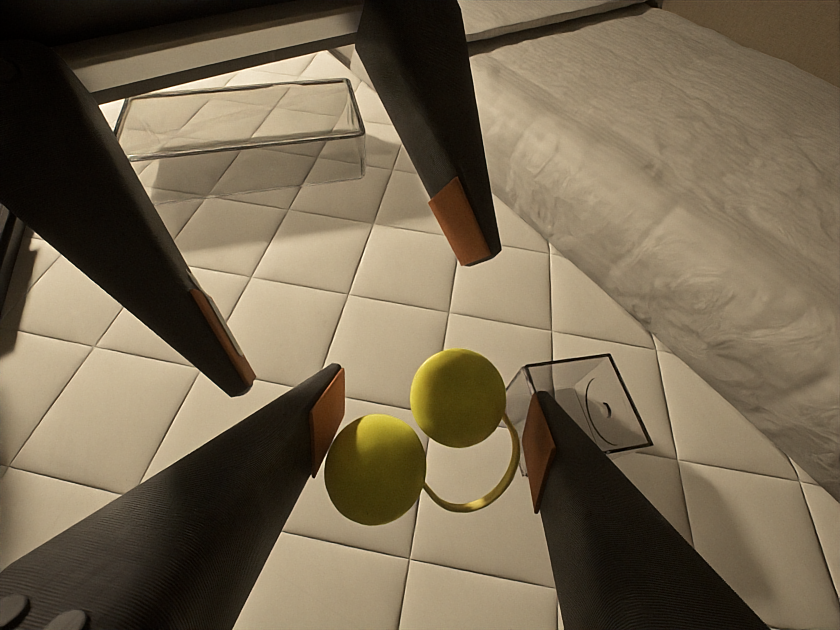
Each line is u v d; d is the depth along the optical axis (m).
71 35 0.076
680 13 1.517
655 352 0.390
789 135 0.799
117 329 0.368
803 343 0.515
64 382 0.335
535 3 1.023
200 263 0.420
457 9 0.103
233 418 0.327
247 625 0.250
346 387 0.349
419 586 0.268
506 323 0.400
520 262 0.449
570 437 0.085
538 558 0.282
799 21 1.249
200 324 0.077
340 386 0.109
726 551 0.291
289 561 0.272
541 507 0.088
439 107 0.100
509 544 0.286
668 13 1.160
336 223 0.468
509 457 0.323
